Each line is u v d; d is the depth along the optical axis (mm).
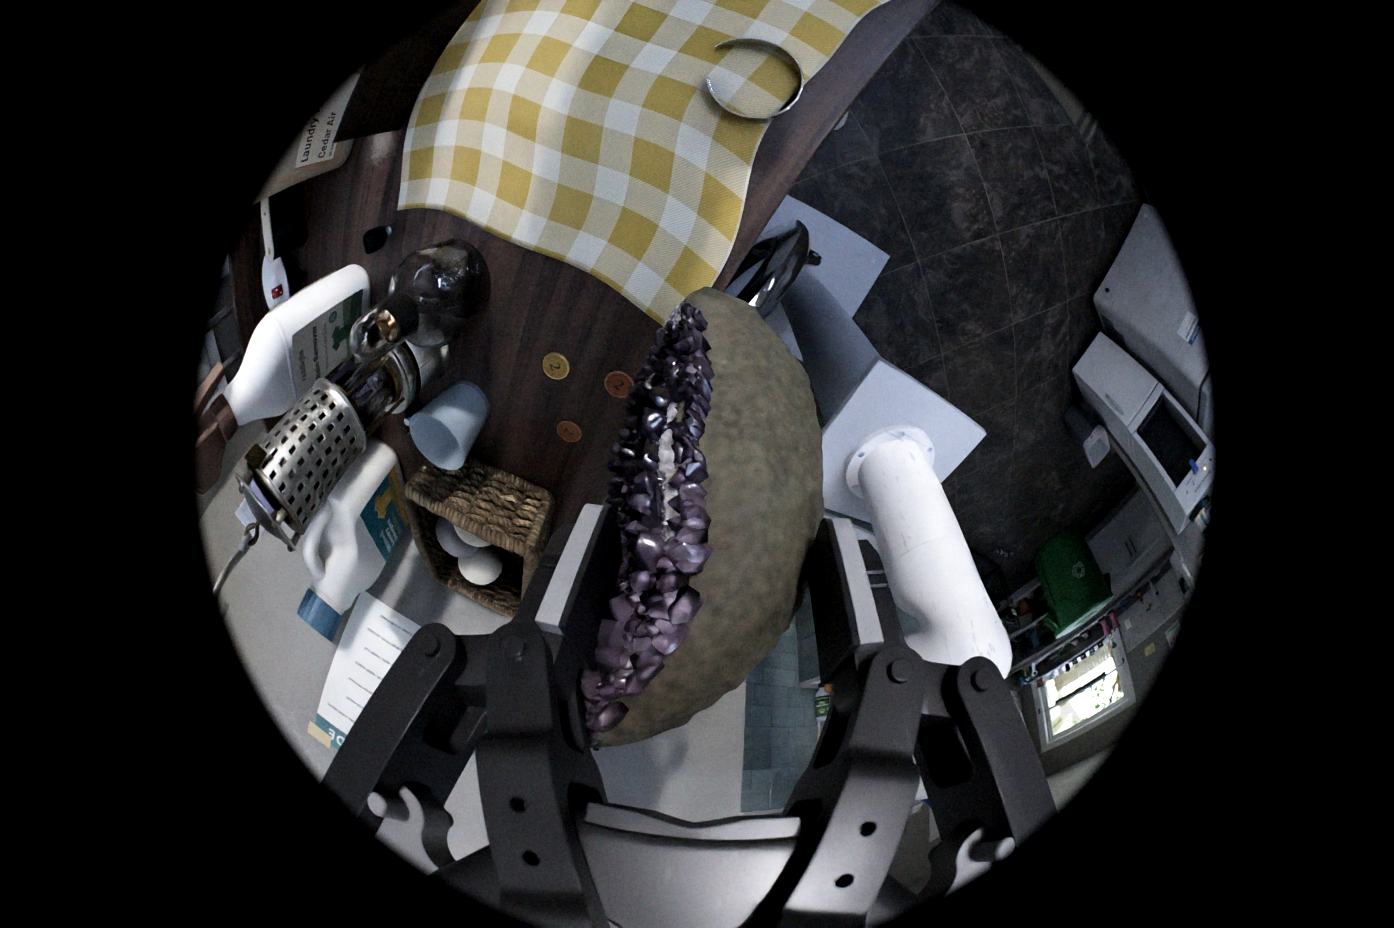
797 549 90
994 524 1929
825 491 468
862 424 395
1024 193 713
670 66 129
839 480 454
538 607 65
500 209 190
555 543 80
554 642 59
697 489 86
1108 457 1453
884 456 385
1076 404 1226
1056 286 911
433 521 368
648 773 395
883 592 69
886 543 328
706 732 490
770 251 593
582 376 283
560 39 105
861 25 89
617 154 171
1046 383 1222
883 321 1188
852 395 373
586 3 84
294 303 131
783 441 104
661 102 147
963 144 678
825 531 84
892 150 774
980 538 2031
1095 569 1556
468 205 185
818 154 834
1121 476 1558
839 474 447
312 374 178
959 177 771
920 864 665
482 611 458
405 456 366
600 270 225
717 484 90
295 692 150
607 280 230
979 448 1525
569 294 238
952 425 384
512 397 299
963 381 1300
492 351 269
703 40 114
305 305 142
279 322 116
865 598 64
